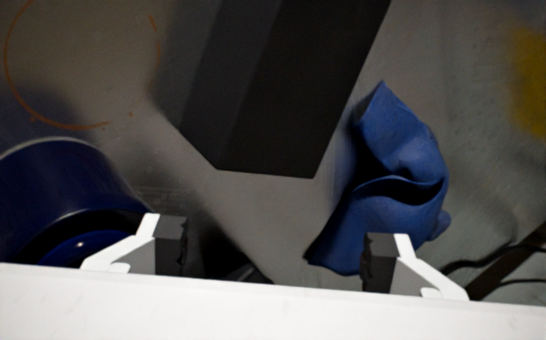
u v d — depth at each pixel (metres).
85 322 0.137
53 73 0.352
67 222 0.314
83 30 0.349
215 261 0.510
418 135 0.529
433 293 0.170
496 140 0.668
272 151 0.398
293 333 0.139
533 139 0.714
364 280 0.198
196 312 0.143
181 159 0.436
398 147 0.536
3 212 0.323
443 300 0.157
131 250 0.179
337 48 0.384
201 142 0.394
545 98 0.683
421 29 0.510
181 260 0.196
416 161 0.511
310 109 0.398
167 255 0.191
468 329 0.146
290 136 0.400
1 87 0.339
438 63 0.545
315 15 0.361
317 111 0.403
